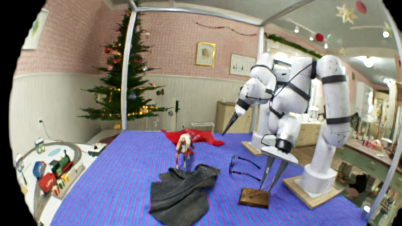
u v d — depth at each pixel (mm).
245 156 805
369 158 833
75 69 1380
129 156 658
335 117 328
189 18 2392
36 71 584
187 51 2541
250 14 2506
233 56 2760
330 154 421
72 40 1123
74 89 1437
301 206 407
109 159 590
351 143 1127
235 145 958
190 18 2396
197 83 2720
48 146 742
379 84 4093
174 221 333
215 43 2628
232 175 611
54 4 396
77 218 228
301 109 462
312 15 1887
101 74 2206
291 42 2987
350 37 1988
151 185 470
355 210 309
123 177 490
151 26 2257
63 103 1203
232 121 649
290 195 474
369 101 4213
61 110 1169
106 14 1811
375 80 3898
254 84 593
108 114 1597
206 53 2621
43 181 338
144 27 2226
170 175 558
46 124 867
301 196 441
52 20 543
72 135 1431
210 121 2945
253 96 605
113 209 325
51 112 961
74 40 1169
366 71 3503
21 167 253
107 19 1923
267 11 2246
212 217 375
